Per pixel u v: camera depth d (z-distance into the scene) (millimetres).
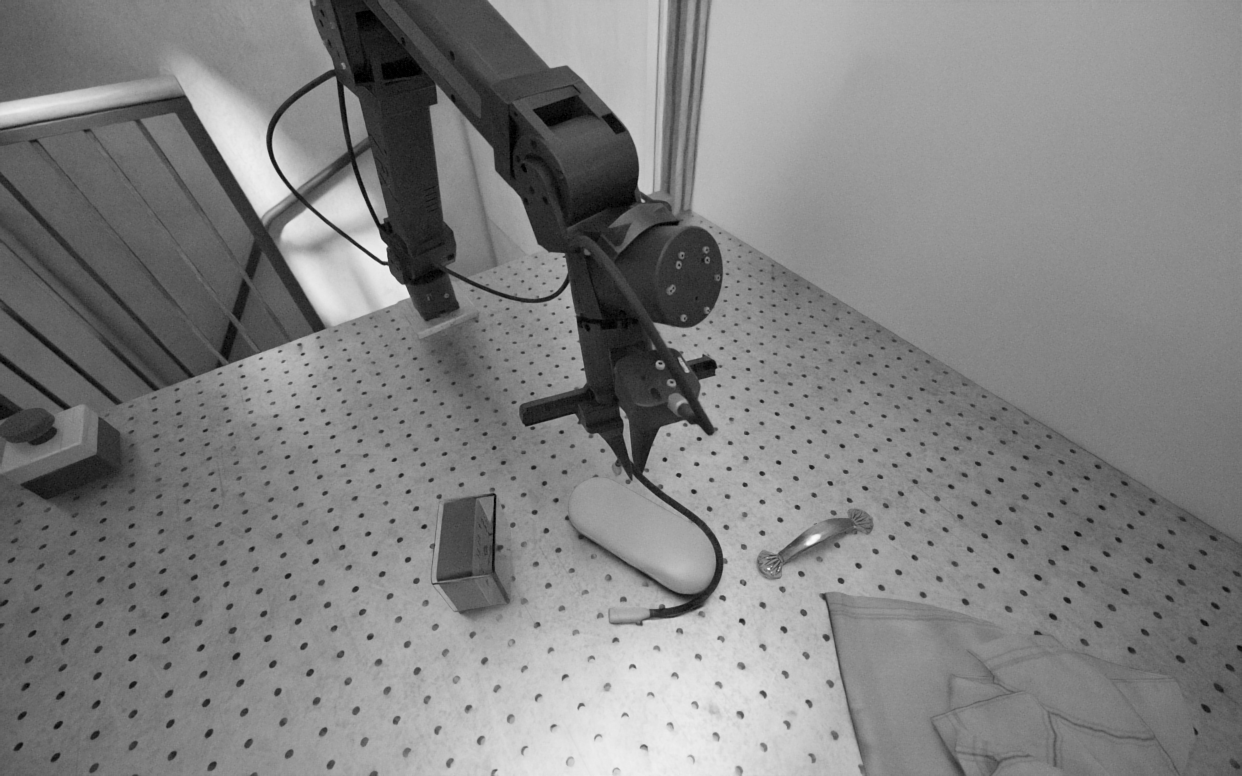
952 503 506
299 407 620
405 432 584
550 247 334
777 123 691
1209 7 353
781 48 637
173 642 432
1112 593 442
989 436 561
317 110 2042
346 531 500
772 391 615
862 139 601
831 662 410
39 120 1002
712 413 593
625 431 578
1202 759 362
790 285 762
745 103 721
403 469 549
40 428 504
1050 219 482
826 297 740
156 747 381
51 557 488
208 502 526
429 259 618
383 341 695
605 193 319
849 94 591
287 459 561
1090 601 438
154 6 1632
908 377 626
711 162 830
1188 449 471
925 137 543
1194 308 426
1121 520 489
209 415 609
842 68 585
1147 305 451
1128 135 414
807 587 452
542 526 498
